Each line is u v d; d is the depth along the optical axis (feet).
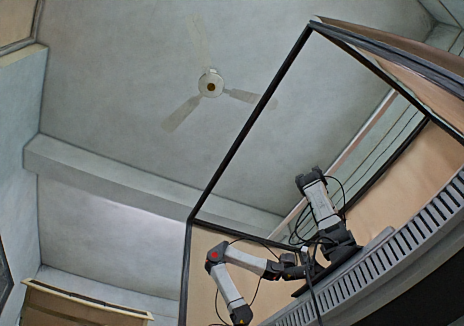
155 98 8.326
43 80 7.581
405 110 7.547
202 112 8.718
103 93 8.087
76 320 7.673
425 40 7.336
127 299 14.973
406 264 1.044
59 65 7.384
